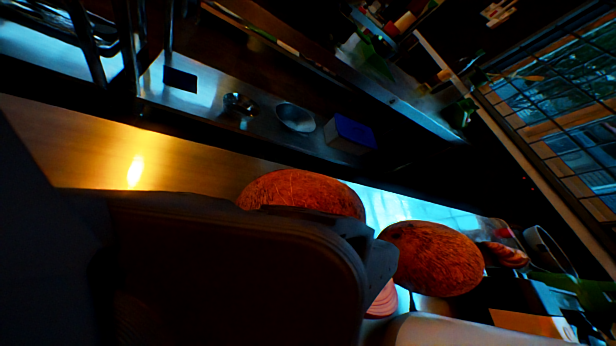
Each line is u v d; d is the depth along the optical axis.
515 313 0.299
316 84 2.270
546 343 0.153
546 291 0.323
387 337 0.215
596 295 0.479
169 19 0.911
